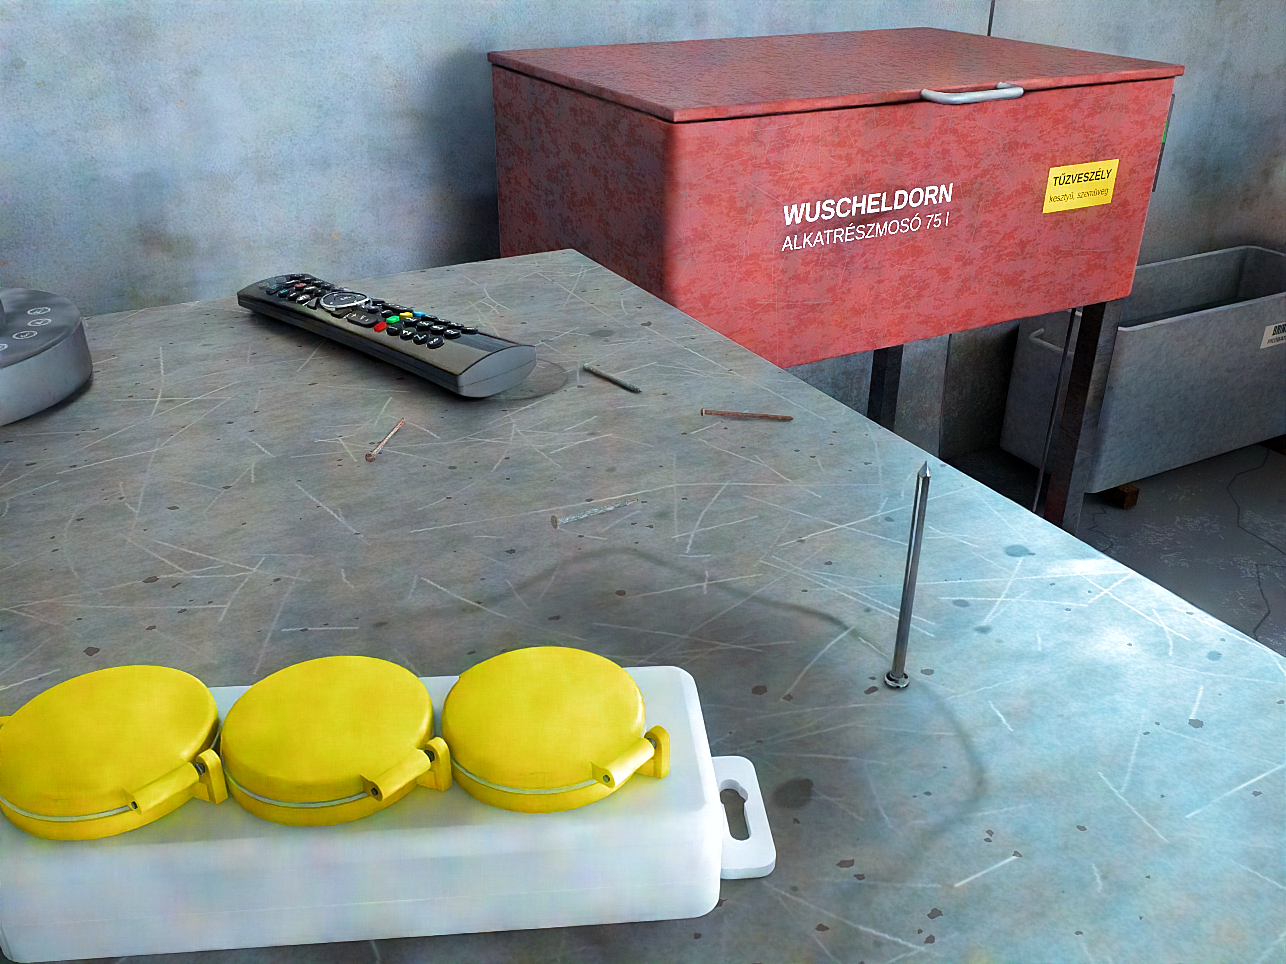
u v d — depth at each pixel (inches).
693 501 21.16
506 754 12.09
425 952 12.18
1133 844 13.66
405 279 32.83
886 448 23.24
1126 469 95.15
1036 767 14.84
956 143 55.98
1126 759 15.00
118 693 12.87
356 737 12.26
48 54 57.93
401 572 18.88
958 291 60.13
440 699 13.81
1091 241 63.56
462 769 12.26
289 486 21.53
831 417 24.58
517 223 65.01
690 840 12.08
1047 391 95.55
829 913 12.70
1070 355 90.61
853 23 80.27
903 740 15.29
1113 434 92.32
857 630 17.54
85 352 25.75
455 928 12.35
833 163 52.88
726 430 23.94
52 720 12.45
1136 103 60.89
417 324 26.62
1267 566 87.61
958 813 14.09
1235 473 101.57
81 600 18.06
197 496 21.14
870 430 24.01
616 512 20.76
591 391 25.71
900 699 16.06
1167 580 85.69
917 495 15.00
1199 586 84.99
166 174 62.82
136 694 12.86
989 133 56.75
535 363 26.22
